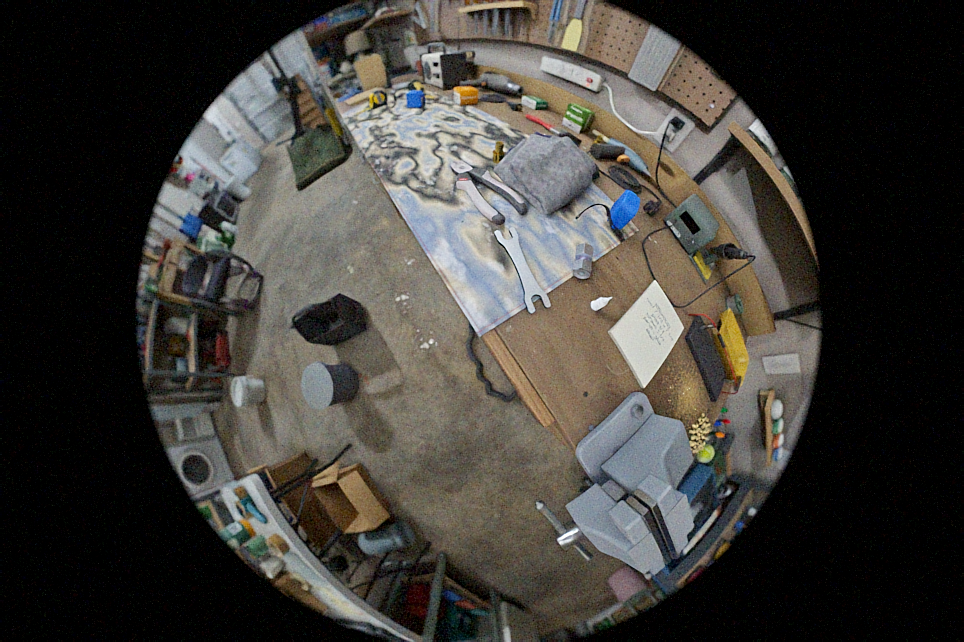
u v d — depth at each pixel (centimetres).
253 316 115.0
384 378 107.2
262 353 107.3
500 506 87.4
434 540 78.3
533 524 82.6
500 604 47.4
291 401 99.8
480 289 23.2
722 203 19.3
